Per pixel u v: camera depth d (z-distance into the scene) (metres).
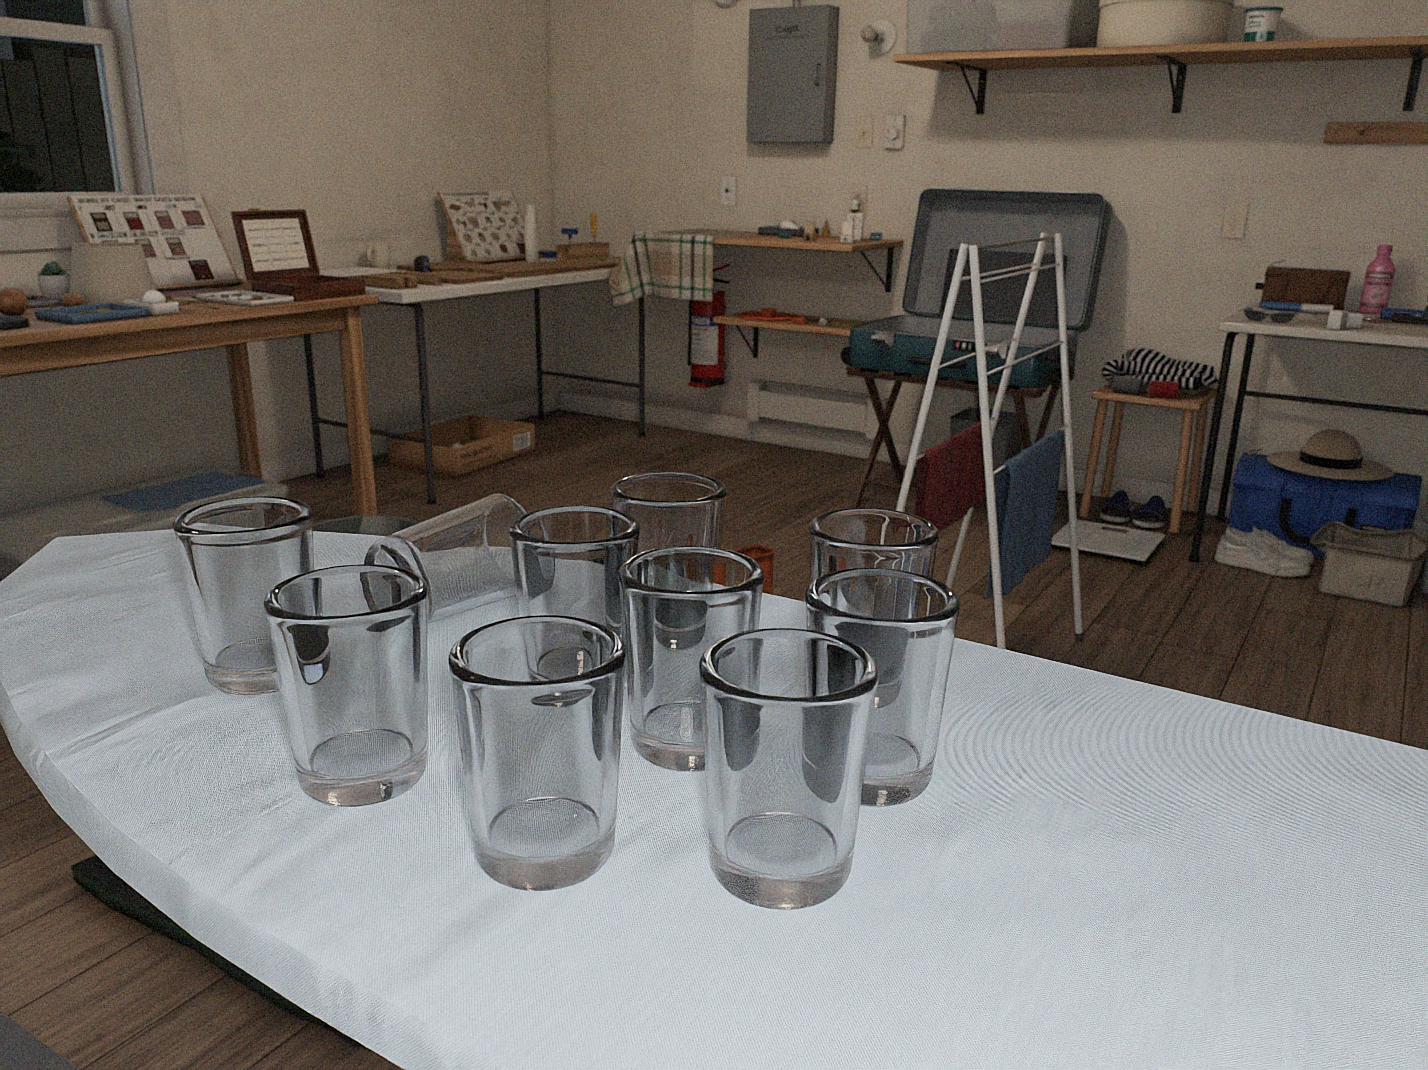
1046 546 2.695
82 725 0.514
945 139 4.091
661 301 4.938
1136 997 0.357
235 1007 1.570
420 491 4.025
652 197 4.823
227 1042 1.508
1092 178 3.858
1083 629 2.922
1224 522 3.843
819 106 4.218
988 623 2.949
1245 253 3.668
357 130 4.136
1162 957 0.375
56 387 3.379
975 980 0.363
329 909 0.391
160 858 0.418
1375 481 3.402
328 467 4.290
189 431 3.780
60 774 0.474
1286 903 0.404
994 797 0.469
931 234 4.148
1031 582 3.249
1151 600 3.129
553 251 4.965
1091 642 2.842
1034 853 0.431
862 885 0.410
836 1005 0.351
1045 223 3.934
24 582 0.683
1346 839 0.444
